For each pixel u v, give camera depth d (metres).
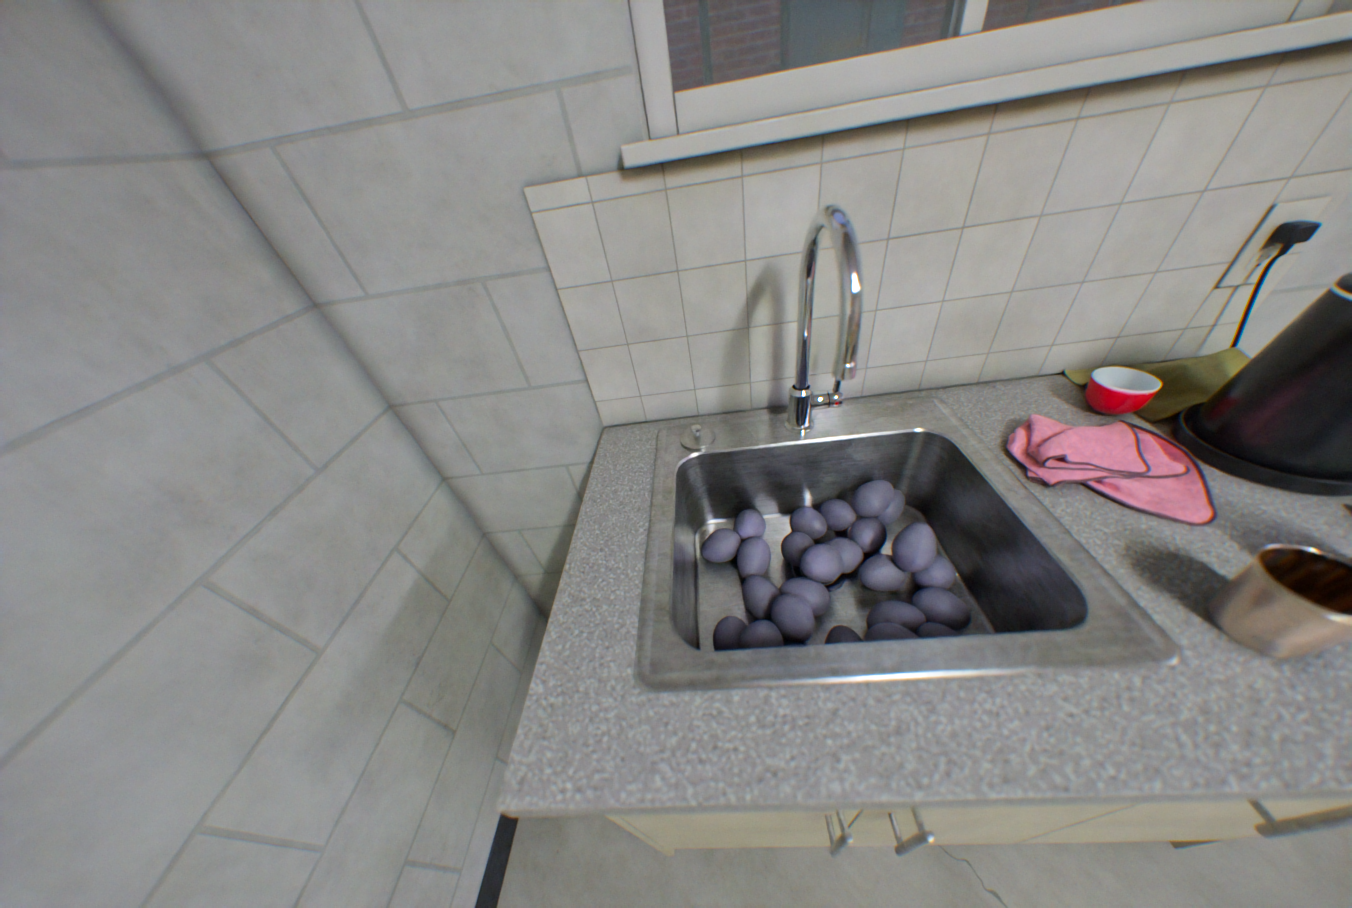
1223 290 0.638
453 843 0.834
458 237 0.597
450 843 0.826
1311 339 0.443
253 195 0.563
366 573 0.702
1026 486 0.546
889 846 0.925
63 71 0.418
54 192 0.404
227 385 0.531
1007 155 0.526
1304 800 0.516
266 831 0.521
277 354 0.596
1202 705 0.340
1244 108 0.495
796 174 0.540
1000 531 0.544
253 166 0.541
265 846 0.519
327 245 0.605
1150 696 0.350
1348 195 0.561
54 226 0.402
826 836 0.740
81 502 0.400
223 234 0.544
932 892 0.863
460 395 0.777
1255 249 0.593
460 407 0.795
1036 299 0.647
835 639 0.539
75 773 0.380
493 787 0.980
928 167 0.534
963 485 0.617
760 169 0.536
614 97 0.495
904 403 0.728
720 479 0.737
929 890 0.865
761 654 0.422
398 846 0.708
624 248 0.599
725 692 0.401
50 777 0.366
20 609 0.360
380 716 0.700
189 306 0.500
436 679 0.836
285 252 0.611
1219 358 0.624
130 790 0.412
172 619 0.456
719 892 0.907
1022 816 0.597
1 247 0.370
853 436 0.679
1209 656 0.366
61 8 0.422
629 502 0.633
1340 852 0.826
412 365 0.735
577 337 0.691
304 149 0.529
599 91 0.492
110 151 0.446
